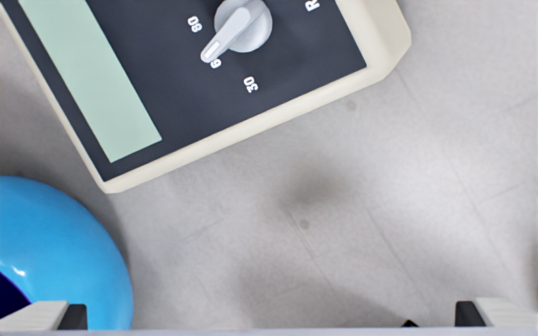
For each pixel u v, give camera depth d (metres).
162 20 0.318
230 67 0.317
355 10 0.298
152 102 0.331
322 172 0.375
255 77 0.315
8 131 0.417
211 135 0.329
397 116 0.357
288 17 0.303
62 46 0.334
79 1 0.325
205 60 0.296
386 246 0.378
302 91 0.311
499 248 0.363
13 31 0.341
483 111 0.345
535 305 0.367
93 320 0.379
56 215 0.384
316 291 0.397
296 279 0.398
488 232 0.362
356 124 0.363
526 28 0.330
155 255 0.416
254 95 0.317
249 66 0.314
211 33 0.314
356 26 0.299
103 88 0.335
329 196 0.378
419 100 0.352
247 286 0.407
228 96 0.321
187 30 0.317
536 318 0.096
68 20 0.329
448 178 0.359
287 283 0.400
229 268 0.406
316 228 0.386
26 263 0.365
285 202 0.386
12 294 0.444
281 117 0.320
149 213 0.409
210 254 0.407
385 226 0.375
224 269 0.408
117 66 0.330
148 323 0.432
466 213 0.362
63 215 0.386
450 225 0.366
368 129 0.362
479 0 0.331
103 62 0.331
